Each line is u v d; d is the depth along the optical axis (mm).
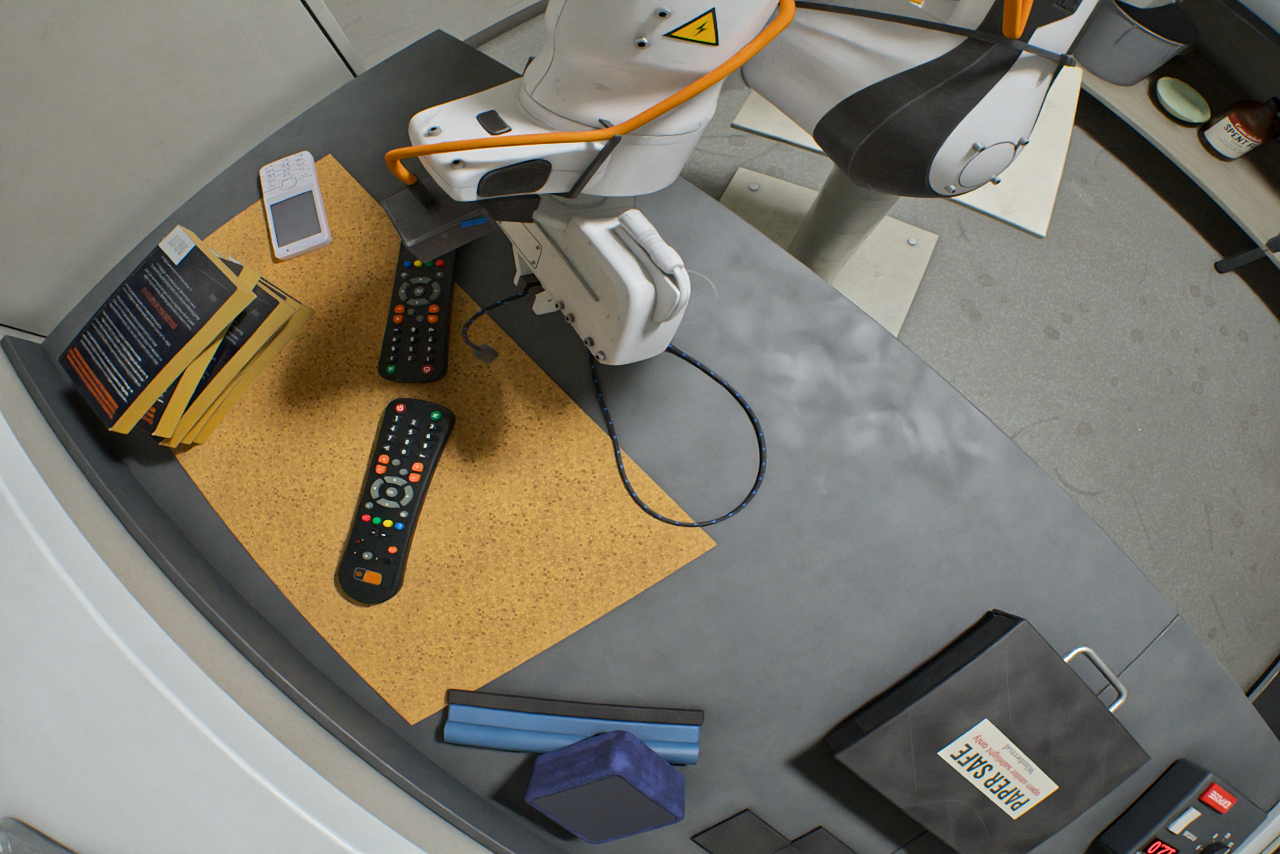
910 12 242
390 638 579
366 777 496
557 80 270
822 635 581
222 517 587
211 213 615
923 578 585
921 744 508
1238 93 1293
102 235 600
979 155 255
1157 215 1484
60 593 131
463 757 572
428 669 576
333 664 579
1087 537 587
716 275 606
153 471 593
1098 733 507
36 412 535
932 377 599
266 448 592
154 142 545
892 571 585
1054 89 679
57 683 129
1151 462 1431
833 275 1358
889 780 506
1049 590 583
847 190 945
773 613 583
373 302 603
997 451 593
